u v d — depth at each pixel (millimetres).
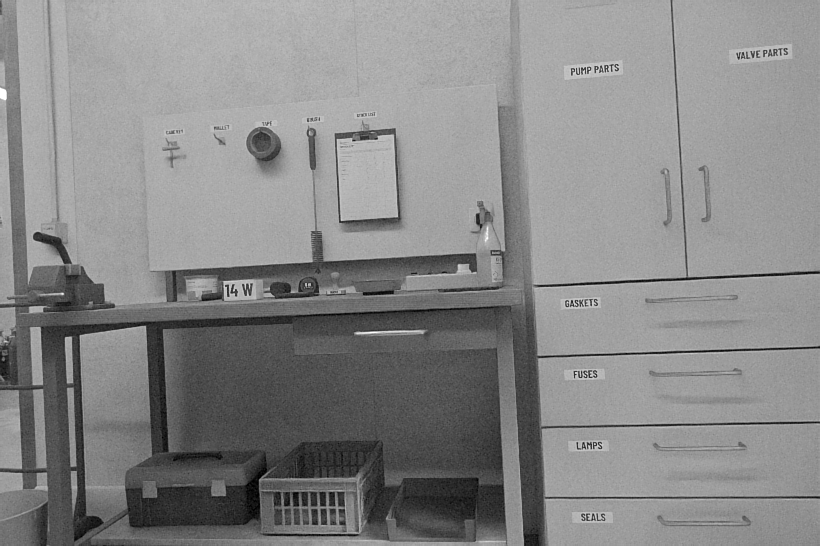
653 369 1626
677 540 1616
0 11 2501
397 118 2141
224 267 2227
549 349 1664
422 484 1990
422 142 2128
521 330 2157
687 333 1615
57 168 2407
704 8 1614
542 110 1670
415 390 2207
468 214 2105
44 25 2390
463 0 2191
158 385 2203
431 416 2199
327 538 1707
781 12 1588
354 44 2245
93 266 2384
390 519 1659
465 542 1643
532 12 1675
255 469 1919
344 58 2250
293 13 2278
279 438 2277
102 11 2385
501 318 1522
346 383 2243
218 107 2317
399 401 2215
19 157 2427
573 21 1660
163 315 1594
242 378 2298
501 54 2172
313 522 1797
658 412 1624
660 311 1625
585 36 1655
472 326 1514
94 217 2385
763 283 1590
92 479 2380
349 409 2241
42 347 1695
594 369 1647
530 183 1673
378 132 2117
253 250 2211
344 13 2251
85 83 2393
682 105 1620
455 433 2187
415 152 2131
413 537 1675
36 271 1580
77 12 2399
